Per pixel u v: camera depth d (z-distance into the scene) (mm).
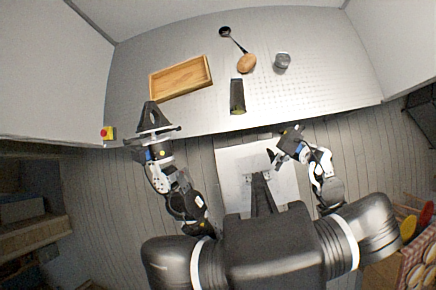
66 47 347
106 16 504
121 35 687
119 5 489
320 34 747
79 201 1107
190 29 742
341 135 1367
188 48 715
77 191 1135
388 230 122
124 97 658
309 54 716
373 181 1271
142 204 1190
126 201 1182
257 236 157
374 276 640
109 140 587
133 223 1133
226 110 651
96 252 951
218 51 710
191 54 707
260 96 665
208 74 627
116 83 675
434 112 991
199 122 638
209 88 670
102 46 610
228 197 812
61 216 891
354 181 1275
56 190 1076
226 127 646
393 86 597
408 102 1344
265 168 841
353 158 1322
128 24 636
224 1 704
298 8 787
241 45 719
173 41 726
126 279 908
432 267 347
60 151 1228
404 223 760
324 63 708
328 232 149
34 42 176
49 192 1041
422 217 754
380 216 136
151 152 299
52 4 202
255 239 151
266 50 714
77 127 440
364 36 712
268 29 743
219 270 123
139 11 588
